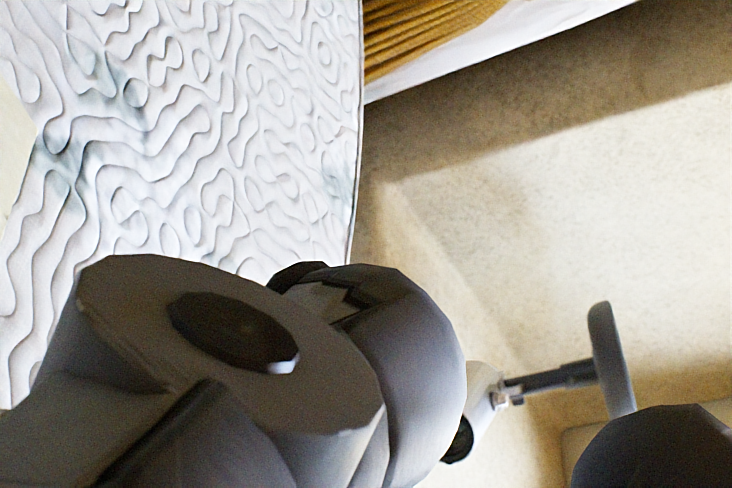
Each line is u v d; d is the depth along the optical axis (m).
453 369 0.088
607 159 0.790
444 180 0.817
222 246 0.356
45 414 0.059
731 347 0.925
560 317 0.915
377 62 0.699
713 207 0.815
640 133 0.771
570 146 0.784
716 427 0.088
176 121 0.351
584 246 0.854
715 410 0.971
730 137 0.767
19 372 0.266
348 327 0.079
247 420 0.060
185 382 0.061
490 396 0.788
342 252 0.431
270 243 0.383
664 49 0.761
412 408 0.081
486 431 0.877
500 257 0.870
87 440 0.056
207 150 0.363
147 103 0.340
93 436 0.056
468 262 0.877
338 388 0.068
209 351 0.065
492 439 0.884
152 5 0.356
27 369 0.269
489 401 0.787
